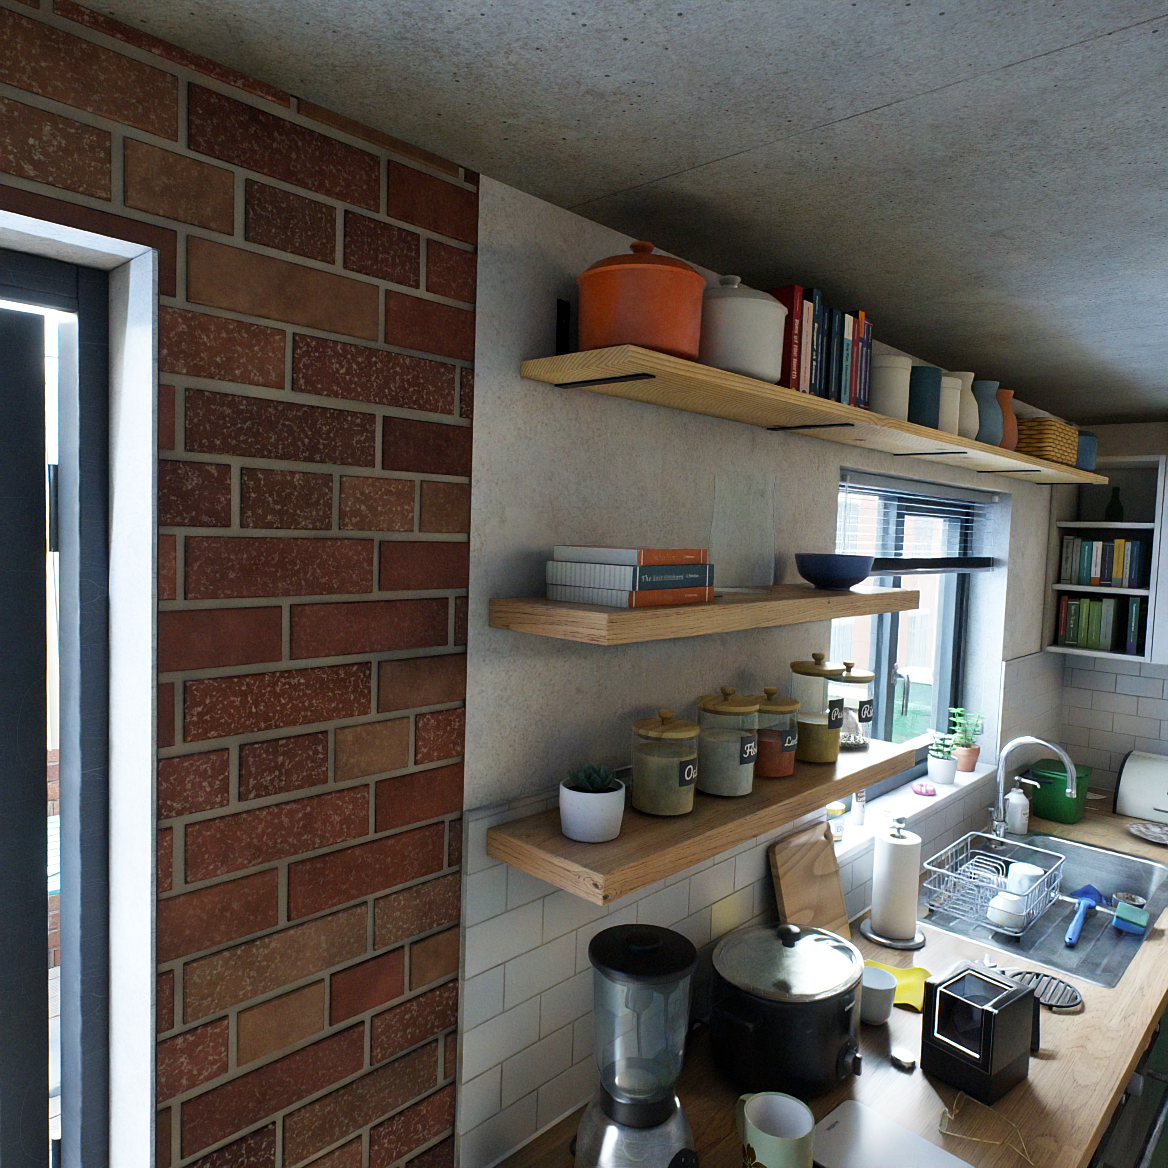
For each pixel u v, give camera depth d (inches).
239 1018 37.64
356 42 32.33
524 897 49.35
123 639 35.76
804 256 55.37
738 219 49.23
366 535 40.84
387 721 42.21
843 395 62.35
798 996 54.41
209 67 33.97
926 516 102.15
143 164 32.46
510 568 47.39
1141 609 117.60
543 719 50.07
